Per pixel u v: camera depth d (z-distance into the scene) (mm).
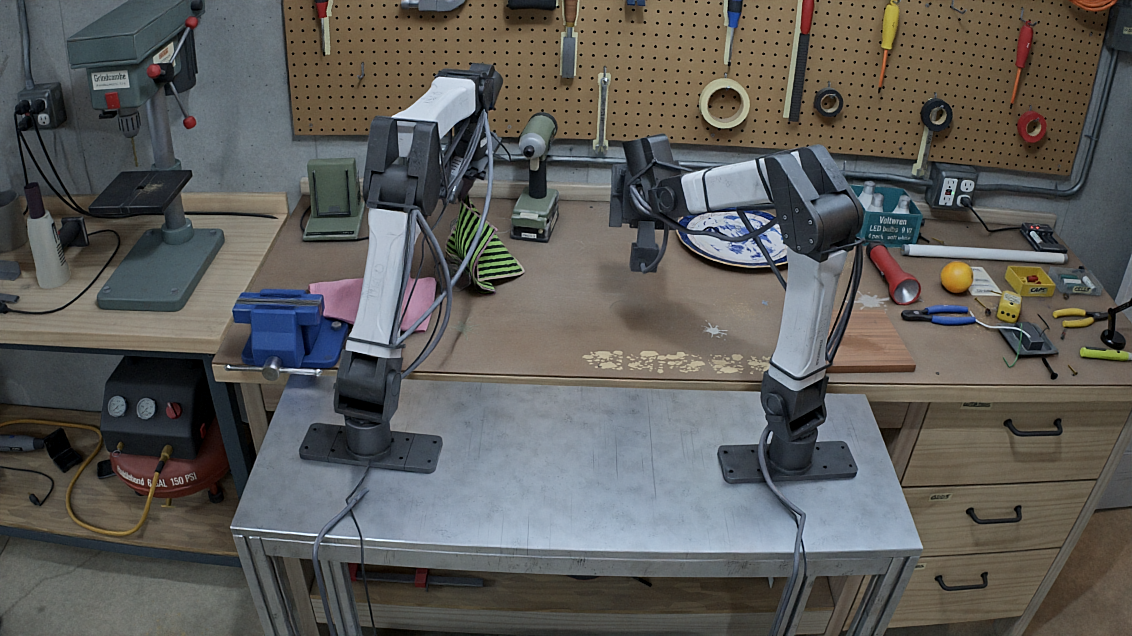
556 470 1225
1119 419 1551
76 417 2329
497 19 1744
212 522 2043
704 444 1278
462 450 1253
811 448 1197
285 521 1120
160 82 1539
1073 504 1684
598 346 1516
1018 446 1584
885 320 1584
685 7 1725
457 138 1362
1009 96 1802
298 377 1376
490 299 1628
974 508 1679
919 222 1819
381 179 1169
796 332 1122
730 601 1864
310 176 1790
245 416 2368
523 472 1220
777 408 1172
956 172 1879
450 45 1775
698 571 1129
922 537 1723
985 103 1815
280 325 1351
